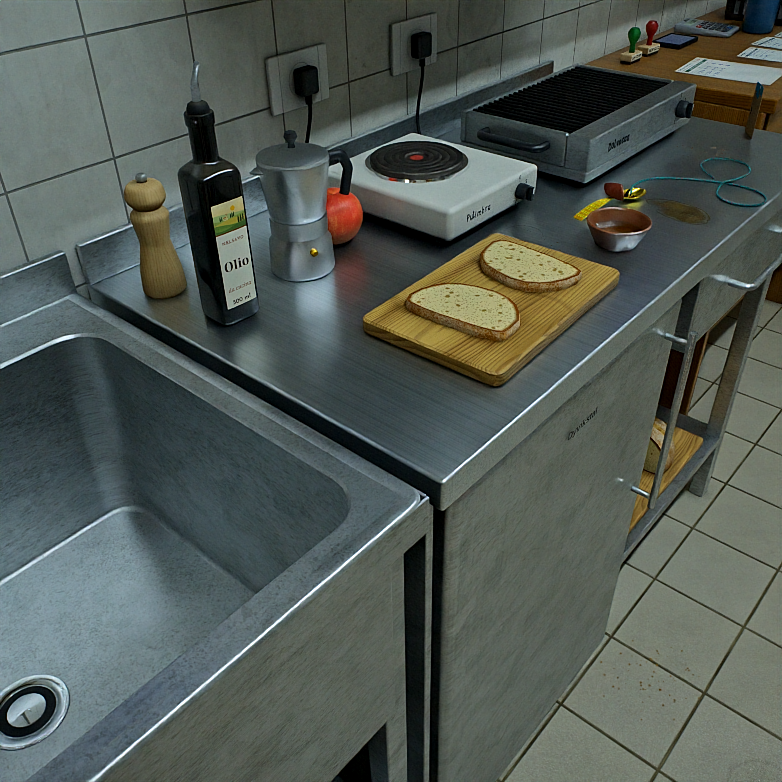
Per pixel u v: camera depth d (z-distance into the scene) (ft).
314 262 3.423
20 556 3.351
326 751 2.548
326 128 4.260
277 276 3.499
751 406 7.436
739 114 5.429
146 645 3.048
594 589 4.495
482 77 5.156
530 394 2.763
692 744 4.771
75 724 2.787
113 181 3.413
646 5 6.496
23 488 3.247
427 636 2.948
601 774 4.634
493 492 2.817
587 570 4.218
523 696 4.205
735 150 4.669
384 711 2.789
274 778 2.342
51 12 2.950
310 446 2.564
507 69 5.337
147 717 1.797
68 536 3.503
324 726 2.466
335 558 2.170
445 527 2.690
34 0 2.889
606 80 4.962
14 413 3.099
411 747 3.494
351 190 3.919
